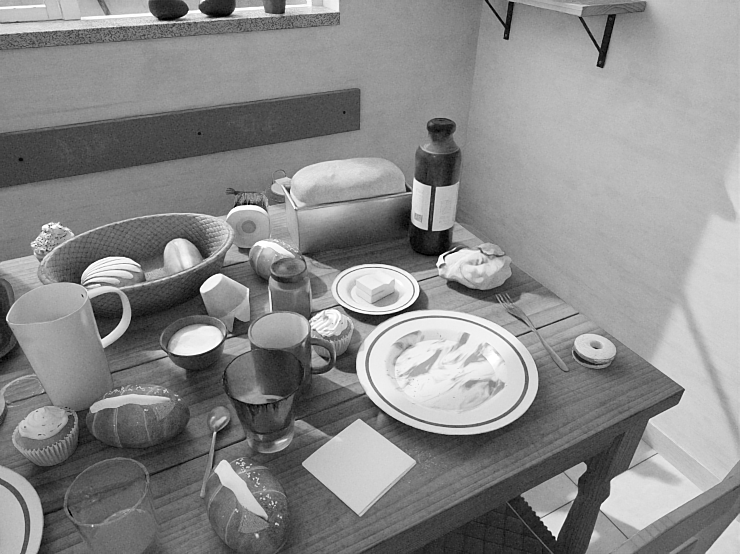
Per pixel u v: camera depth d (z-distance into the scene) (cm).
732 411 139.9
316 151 180.1
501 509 95.8
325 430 72.1
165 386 77.9
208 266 92.4
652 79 136.7
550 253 182.9
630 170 148.5
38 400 75.3
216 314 87.3
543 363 83.4
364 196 104.2
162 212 165.8
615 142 150.5
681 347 148.3
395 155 195.6
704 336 141.6
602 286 167.0
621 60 142.8
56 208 151.2
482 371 81.0
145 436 66.5
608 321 168.3
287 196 105.5
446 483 65.9
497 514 94.9
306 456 68.6
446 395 76.9
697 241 136.9
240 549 55.7
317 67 166.2
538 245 187.0
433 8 174.5
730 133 123.7
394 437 71.4
